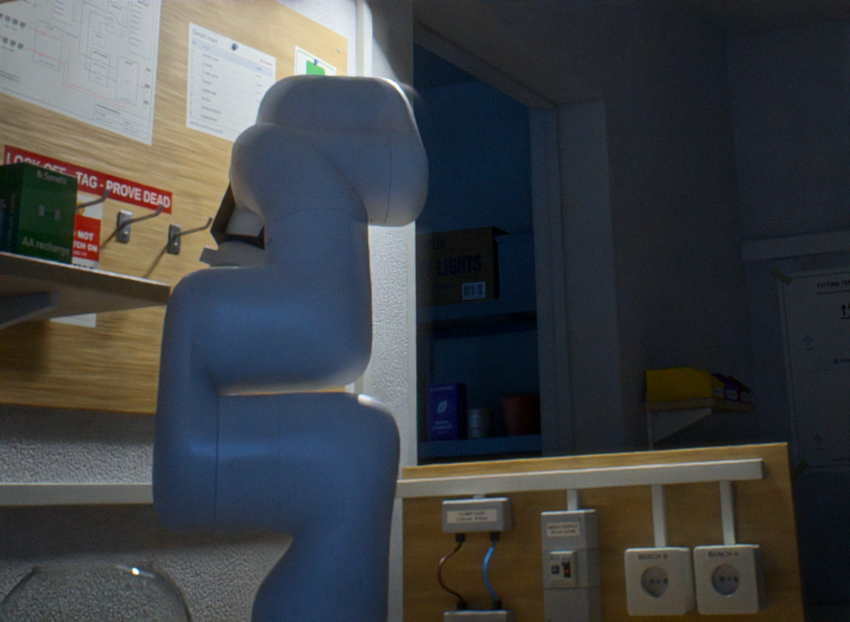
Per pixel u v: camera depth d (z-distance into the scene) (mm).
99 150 1725
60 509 1580
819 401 4249
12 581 1498
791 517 1906
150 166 1810
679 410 3374
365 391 2189
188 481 955
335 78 1351
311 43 2230
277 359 1043
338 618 946
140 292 1270
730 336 4179
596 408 3277
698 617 1914
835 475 4170
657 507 1966
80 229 1644
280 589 954
